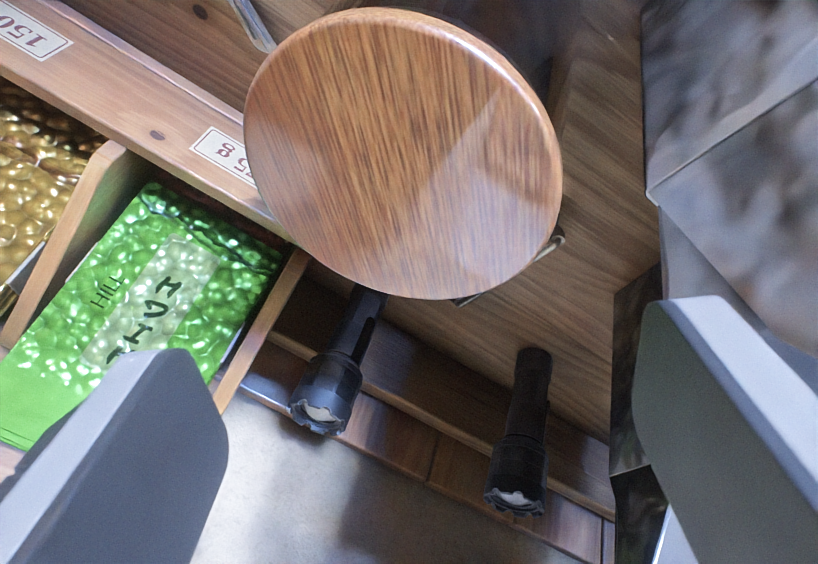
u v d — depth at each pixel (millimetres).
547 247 283
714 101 123
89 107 256
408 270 175
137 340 273
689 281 106
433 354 426
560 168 131
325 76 128
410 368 409
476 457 424
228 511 330
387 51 119
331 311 400
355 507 369
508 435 349
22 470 53
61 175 281
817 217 82
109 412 53
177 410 61
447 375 422
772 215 90
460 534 396
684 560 76
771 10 125
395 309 406
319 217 168
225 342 290
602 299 333
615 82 229
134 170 289
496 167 134
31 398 248
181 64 289
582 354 381
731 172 106
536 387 369
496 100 120
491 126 125
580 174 269
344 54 122
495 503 339
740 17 135
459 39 113
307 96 134
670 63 155
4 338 266
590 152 258
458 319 393
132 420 53
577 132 252
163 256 291
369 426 393
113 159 259
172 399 60
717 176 109
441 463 406
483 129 127
